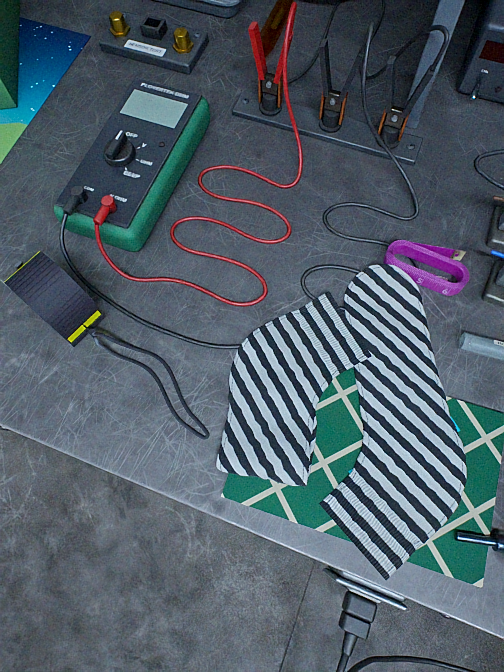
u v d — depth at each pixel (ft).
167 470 1.351
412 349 1.444
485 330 1.475
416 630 3.736
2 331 1.519
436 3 2.000
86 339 1.501
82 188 1.484
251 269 1.559
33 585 3.926
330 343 1.453
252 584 3.884
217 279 1.564
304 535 1.281
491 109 1.787
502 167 1.692
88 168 1.565
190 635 3.768
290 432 1.339
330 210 1.636
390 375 1.409
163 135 1.606
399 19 1.972
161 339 1.494
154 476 1.347
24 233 1.649
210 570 3.929
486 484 1.300
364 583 1.599
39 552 4.015
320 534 1.281
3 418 1.418
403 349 1.441
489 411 1.370
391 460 1.320
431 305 1.510
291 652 3.707
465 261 1.562
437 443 1.335
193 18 2.009
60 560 3.988
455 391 1.409
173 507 4.113
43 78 1.903
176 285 1.560
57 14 2.041
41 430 1.402
